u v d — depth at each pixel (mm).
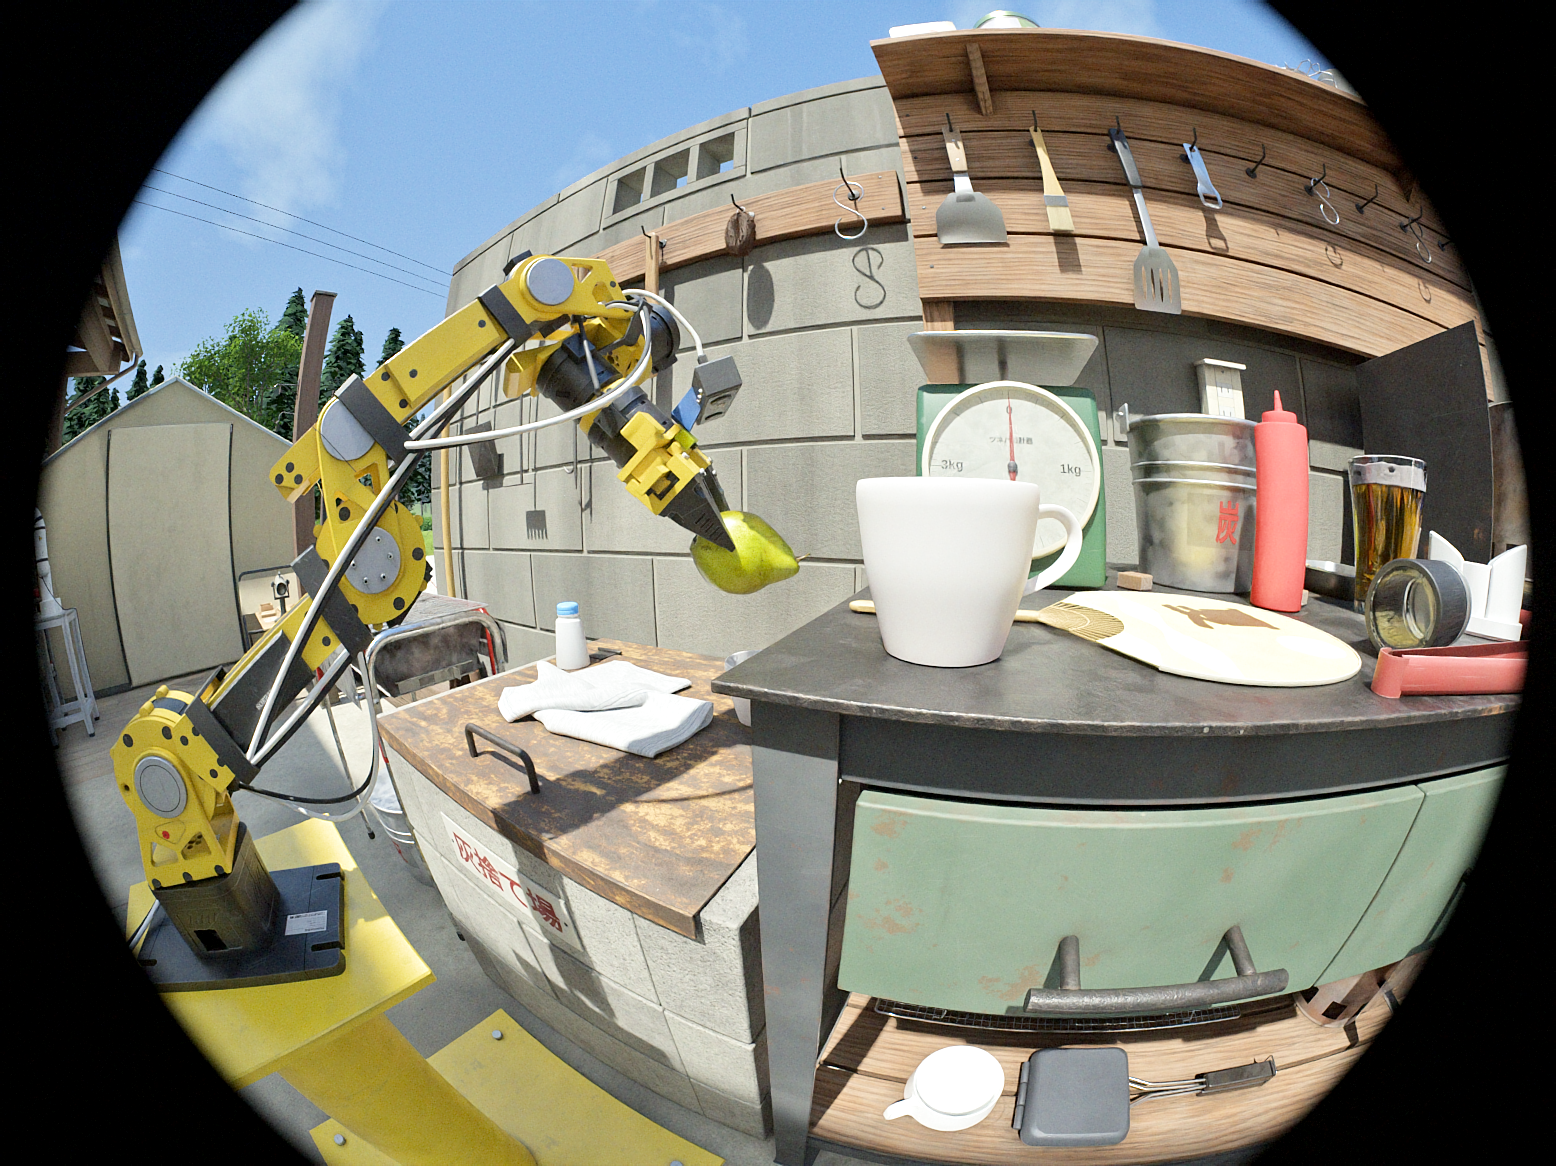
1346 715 87
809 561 811
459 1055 388
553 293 297
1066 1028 361
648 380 889
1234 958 99
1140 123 373
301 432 1418
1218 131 305
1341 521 401
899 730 184
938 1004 184
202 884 92
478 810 375
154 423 1044
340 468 200
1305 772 107
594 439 367
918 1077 340
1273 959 99
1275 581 251
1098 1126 184
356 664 721
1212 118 300
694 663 834
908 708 163
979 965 172
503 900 426
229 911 102
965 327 648
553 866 331
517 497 1094
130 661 949
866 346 716
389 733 471
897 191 622
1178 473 350
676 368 860
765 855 215
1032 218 504
